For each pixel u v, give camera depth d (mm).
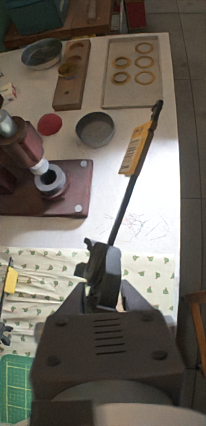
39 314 590
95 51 815
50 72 823
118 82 742
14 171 697
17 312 601
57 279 607
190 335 1249
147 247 589
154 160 649
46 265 623
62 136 726
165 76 726
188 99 1669
